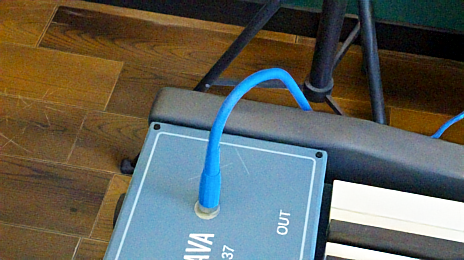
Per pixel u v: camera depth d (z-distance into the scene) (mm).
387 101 1609
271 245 424
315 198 446
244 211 438
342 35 1702
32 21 1722
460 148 482
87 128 1523
